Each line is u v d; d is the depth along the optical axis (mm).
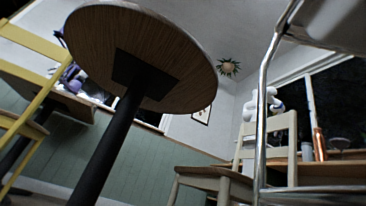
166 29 459
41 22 2051
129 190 1823
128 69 671
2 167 1168
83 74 1458
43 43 894
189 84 656
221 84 3057
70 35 594
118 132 568
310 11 340
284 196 184
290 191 177
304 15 355
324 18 299
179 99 785
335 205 126
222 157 2505
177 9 2285
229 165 1963
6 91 1663
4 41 1810
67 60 917
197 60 529
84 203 464
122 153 1924
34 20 2023
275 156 813
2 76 1214
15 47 1836
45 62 1913
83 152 1763
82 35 577
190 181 692
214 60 2915
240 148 1047
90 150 1797
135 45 548
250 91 2757
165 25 448
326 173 1276
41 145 1633
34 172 1543
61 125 1763
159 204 1903
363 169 1028
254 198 256
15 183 1464
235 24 2245
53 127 1726
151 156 2054
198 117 2555
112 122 582
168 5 2270
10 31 851
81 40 602
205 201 2081
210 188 568
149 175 1966
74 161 1702
